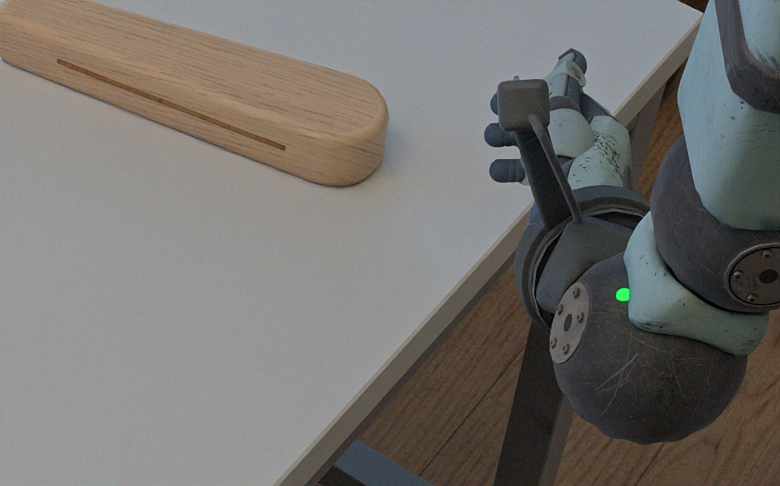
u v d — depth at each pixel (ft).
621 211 2.160
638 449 5.988
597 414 1.945
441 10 3.340
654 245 1.918
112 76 2.918
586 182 2.274
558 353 1.971
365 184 2.956
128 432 2.482
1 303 2.608
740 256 1.781
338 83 2.955
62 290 2.654
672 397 1.912
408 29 3.280
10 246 2.697
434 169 3.015
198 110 2.900
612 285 1.941
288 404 2.581
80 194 2.811
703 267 1.809
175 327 2.646
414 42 3.255
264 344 2.658
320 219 2.876
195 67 2.917
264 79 2.927
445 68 3.217
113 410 2.505
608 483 5.855
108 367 2.562
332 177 2.908
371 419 2.846
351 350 2.683
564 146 2.348
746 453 6.061
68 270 2.686
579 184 2.271
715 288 1.823
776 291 1.821
